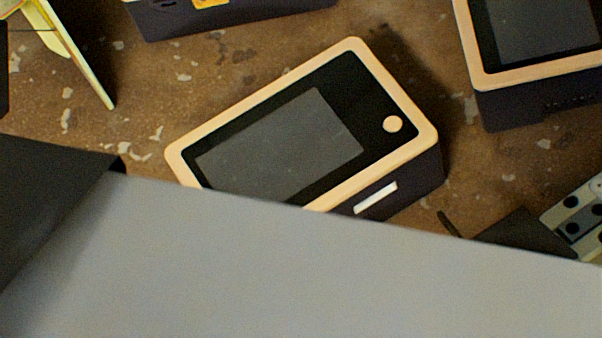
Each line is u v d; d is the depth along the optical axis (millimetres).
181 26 633
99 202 90
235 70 625
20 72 653
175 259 84
